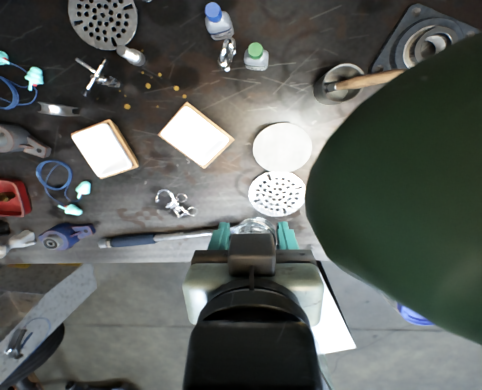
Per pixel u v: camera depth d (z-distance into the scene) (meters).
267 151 0.505
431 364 2.033
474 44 0.077
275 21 0.480
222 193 0.629
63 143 0.609
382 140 0.084
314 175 0.114
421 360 2.024
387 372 2.109
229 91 0.535
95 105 0.567
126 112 0.568
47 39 0.522
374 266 0.098
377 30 0.473
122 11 0.476
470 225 0.068
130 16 0.478
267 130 0.489
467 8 0.450
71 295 1.698
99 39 0.514
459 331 0.086
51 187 0.656
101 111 0.572
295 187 0.588
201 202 0.643
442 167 0.072
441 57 0.082
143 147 0.597
